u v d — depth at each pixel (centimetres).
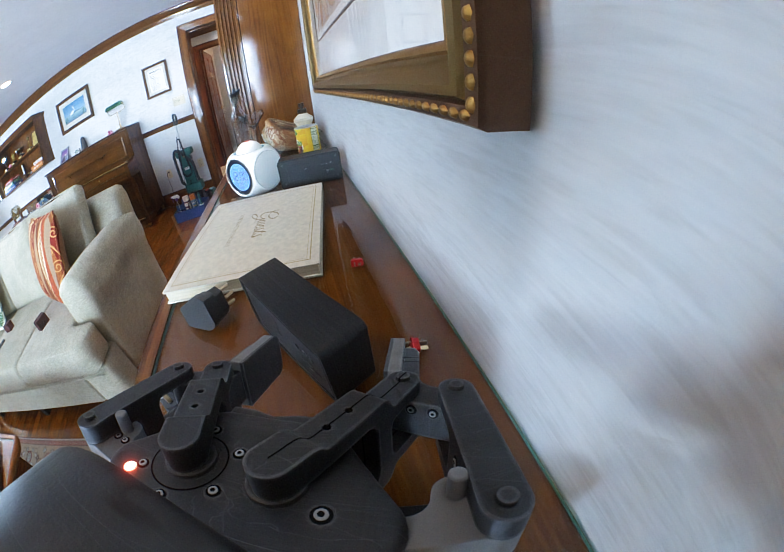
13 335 71.8
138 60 207.1
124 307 107.5
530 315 17.6
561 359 15.3
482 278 22.8
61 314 83.7
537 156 13.4
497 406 23.2
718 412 5.4
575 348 14.0
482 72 10.3
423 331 31.0
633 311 9.8
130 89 222.9
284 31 97.9
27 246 84.8
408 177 32.7
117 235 109.1
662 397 8.4
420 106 16.1
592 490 12.7
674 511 6.3
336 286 38.3
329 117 80.1
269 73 107.4
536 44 10.2
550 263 14.8
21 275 85.2
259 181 64.5
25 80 98.2
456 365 27.2
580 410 14.0
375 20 20.9
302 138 85.9
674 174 6.6
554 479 16.9
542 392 17.6
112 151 227.7
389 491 18.6
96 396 87.3
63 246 80.2
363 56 27.3
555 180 12.7
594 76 8.2
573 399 14.6
